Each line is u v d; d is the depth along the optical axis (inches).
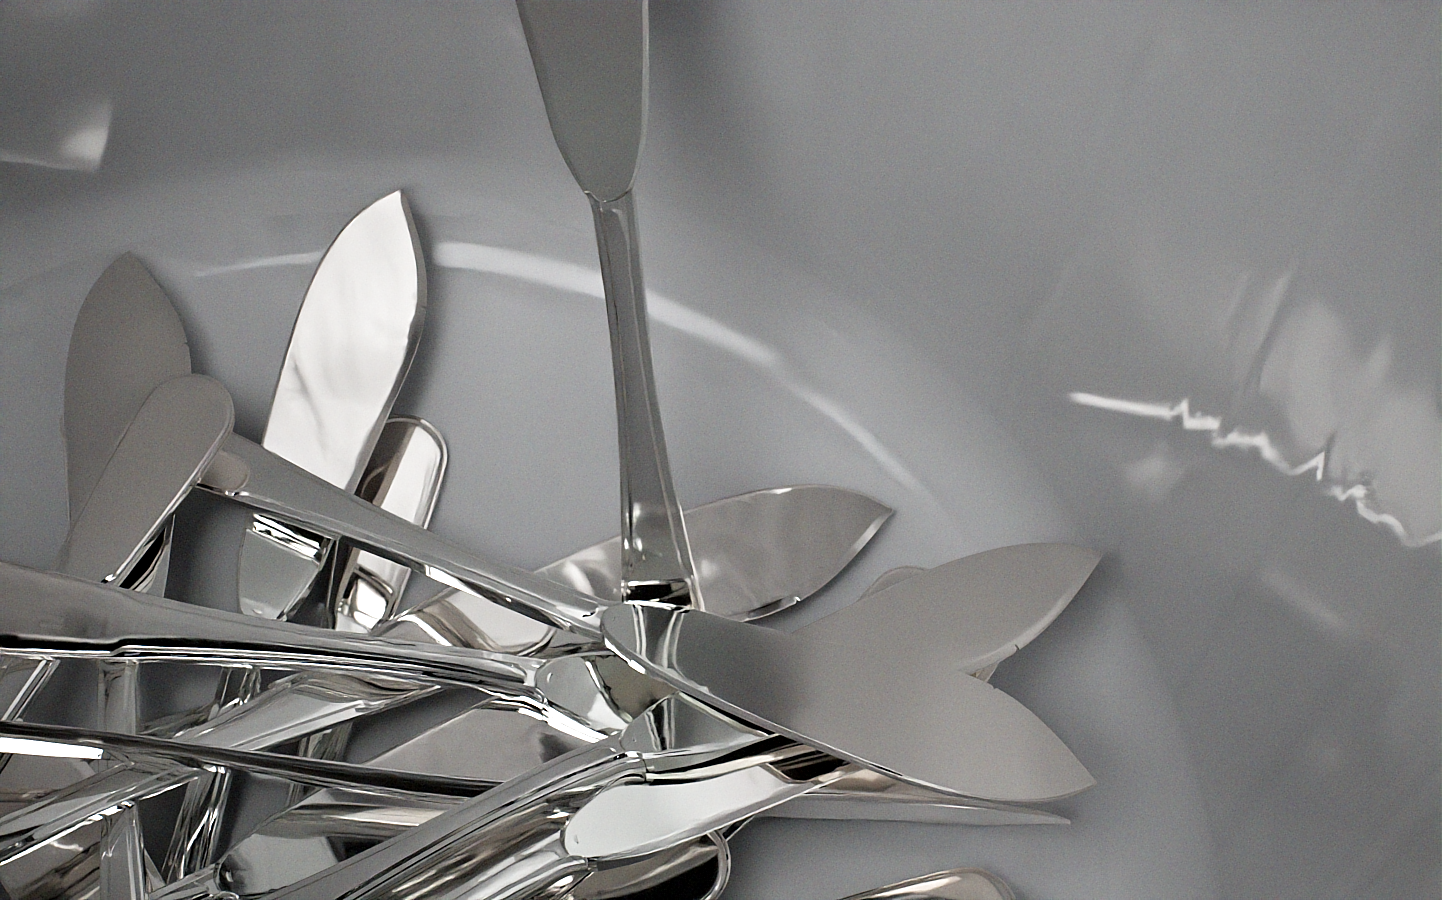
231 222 19.75
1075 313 17.10
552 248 19.82
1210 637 17.22
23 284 19.54
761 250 19.36
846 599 19.08
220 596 18.94
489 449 19.40
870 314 19.18
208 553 19.05
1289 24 13.54
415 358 19.63
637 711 17.90
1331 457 14.76
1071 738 18.73
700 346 19.71
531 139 19.19
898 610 17.75
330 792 17.61
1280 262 14.62
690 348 19.71
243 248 19.80
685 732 17.22
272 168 19.58
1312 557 15.32
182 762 17.08
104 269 19.67
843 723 17.07
